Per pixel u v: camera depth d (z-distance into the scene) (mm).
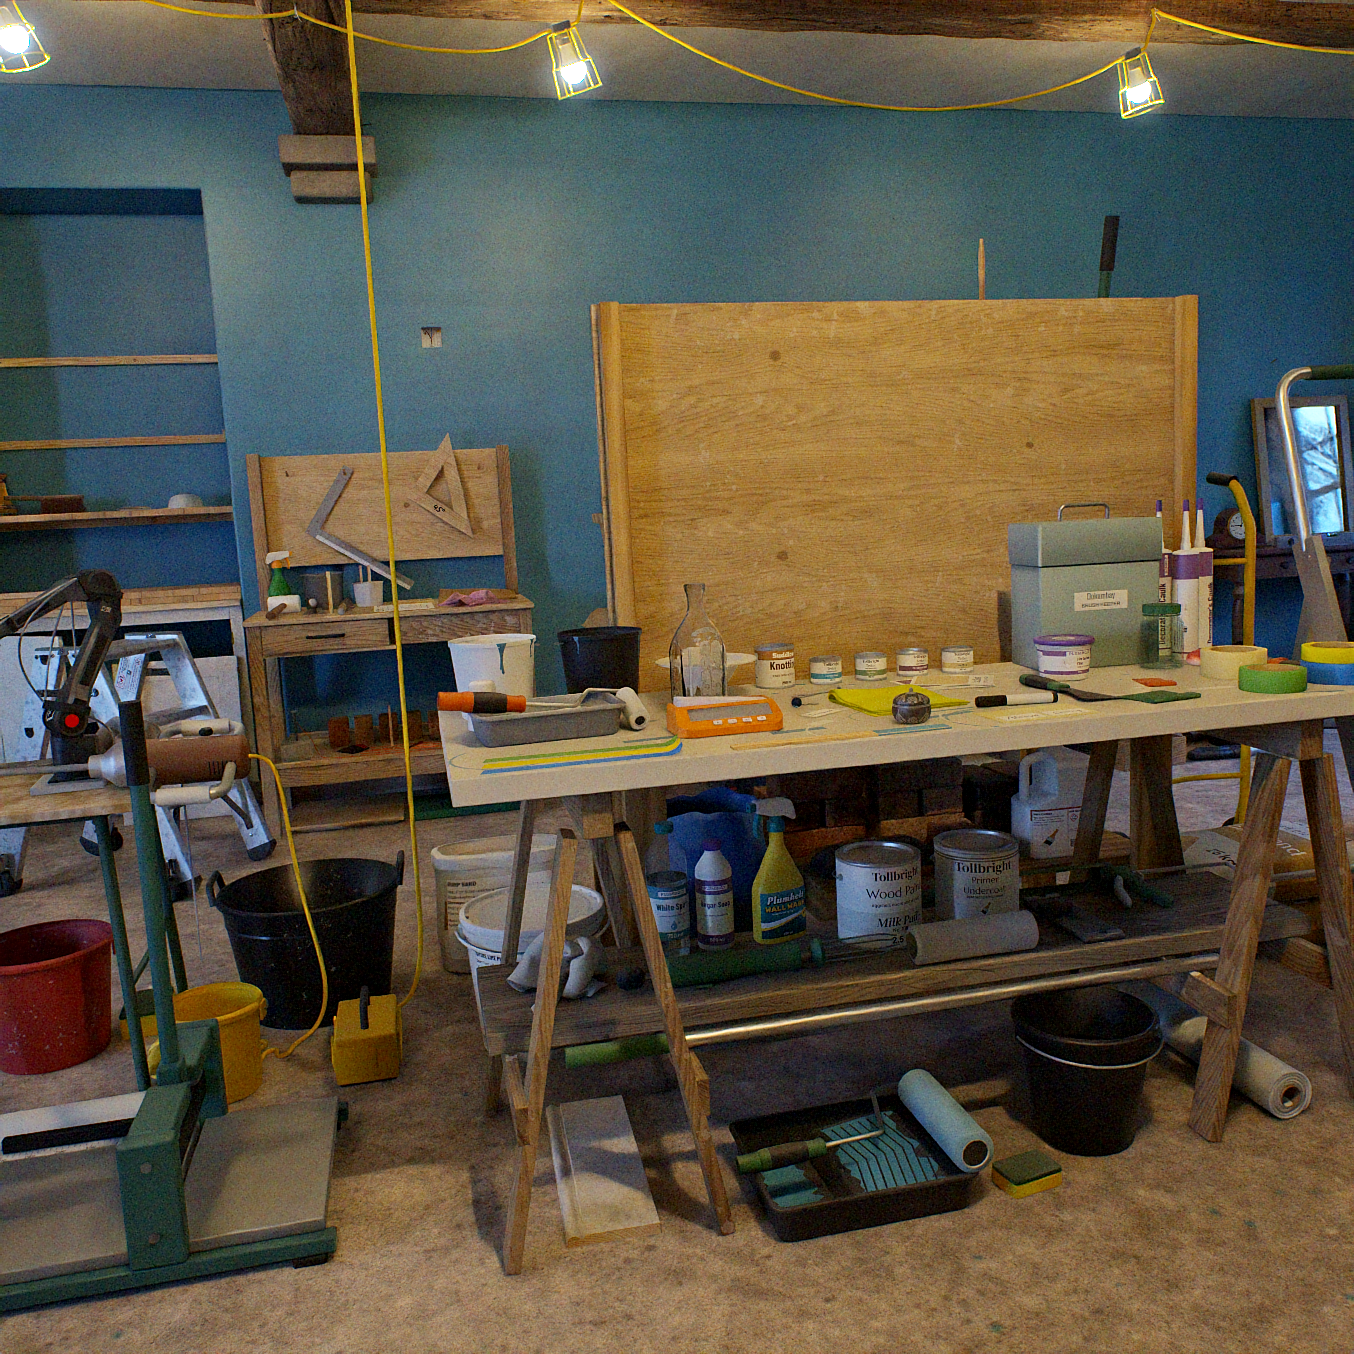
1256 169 5462
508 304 4783
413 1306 1719
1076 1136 2012
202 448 4960
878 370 2474
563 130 4749
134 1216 1754
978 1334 1606
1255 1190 1898
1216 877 2486
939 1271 1739
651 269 4895
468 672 2058
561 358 4857
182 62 4169
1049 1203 1891
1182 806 4128
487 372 4797
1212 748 4862
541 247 4785
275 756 4484
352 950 2669
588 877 3665
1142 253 5384
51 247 4743
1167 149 5349
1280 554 5389
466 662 2054
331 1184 2045
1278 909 2287
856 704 2013
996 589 2596
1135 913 2303
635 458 2381
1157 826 2541
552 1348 1620
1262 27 4128
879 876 2159
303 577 4513
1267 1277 1692
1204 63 4689
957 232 5174
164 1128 1788
